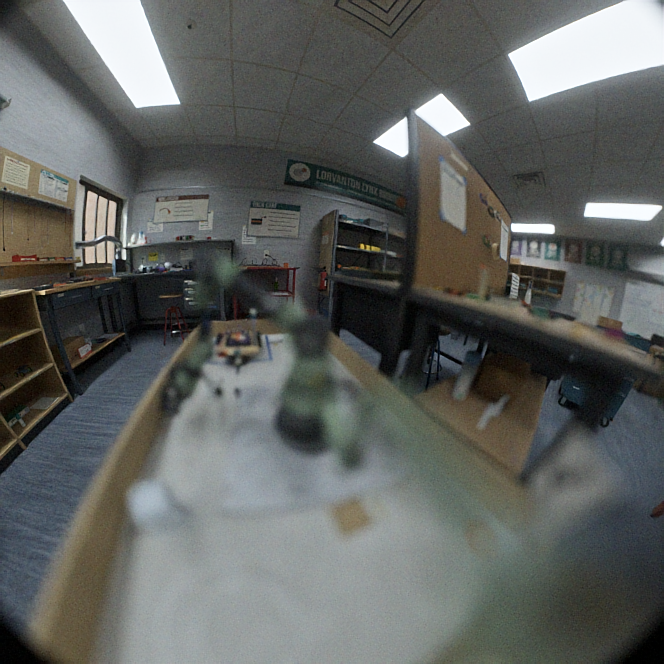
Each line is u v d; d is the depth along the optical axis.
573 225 1.517
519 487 0.137
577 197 0.933
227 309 2.440
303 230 2.596
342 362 0.808
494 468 0.194
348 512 0.220
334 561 0.127
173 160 1.404
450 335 2.956
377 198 2.920
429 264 0.583
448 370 1.731
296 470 0.293
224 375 0.611
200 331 0.335
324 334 0.310
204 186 1.759
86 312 0.825
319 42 0.433
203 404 0.439
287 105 1.124
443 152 0.484
